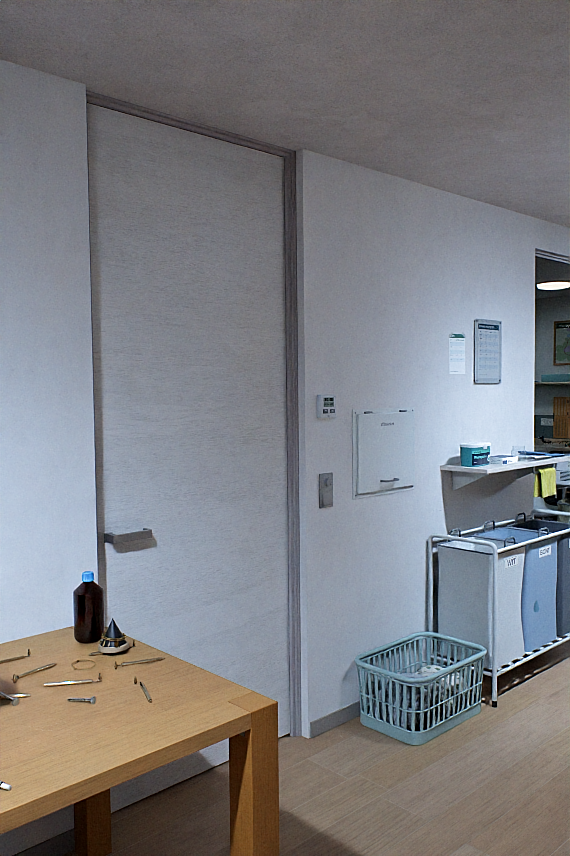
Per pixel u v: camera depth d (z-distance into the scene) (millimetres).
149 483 2768
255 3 1949
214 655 3005
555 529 4393
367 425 3454
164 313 2789
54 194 2392
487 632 3616
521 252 4387
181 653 2893
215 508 2984
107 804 2464
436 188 3795
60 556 2447
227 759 3069
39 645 2268
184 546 2886
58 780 1484
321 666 3322
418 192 3694
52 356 2405
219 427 2985
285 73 2386
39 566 2398
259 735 1807
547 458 4203
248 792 1806
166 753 1621
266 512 3174
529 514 4551
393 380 3606
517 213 4342
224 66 2329
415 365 3722
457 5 1970
